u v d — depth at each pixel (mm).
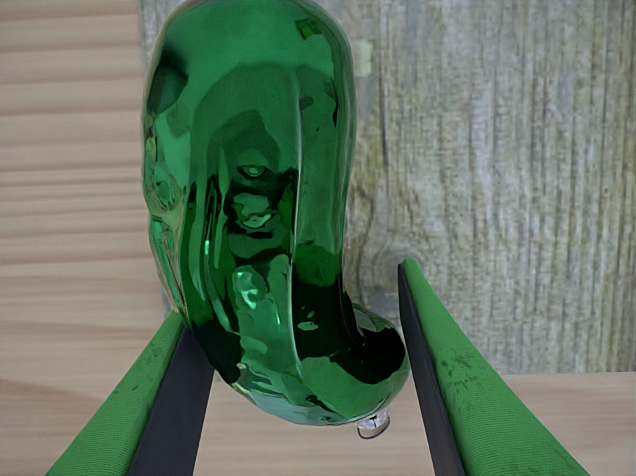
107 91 127
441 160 126
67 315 136
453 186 127
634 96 123
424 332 90
